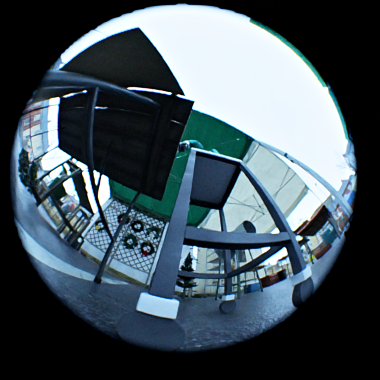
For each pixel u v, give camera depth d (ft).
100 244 5.403
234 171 1.913
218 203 2.342
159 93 1.529
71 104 1.546
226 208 10.282
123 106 1.688
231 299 0.662
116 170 2.515
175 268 0.315
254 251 9.367
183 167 9.398
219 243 0.445
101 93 1.497
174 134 1.905
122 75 0.723
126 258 5.847
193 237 0.460
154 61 0.431
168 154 2.120
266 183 8.471
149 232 7.785
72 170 3.607
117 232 1.421
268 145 3.696
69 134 2.111
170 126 1.837
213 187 2.154
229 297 0.695
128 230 7.488
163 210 10.731
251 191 9.966
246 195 9.971
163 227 9.036
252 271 6.624
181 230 0.481
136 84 1.182
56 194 2.276
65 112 1.668
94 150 2.305
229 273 0.995
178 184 10.477
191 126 6.699
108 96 1.554
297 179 6.636
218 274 1.043
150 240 7.544
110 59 0.310
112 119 1.844
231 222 10.874
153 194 2.705
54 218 6.187
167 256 0.356
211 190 2.196
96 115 1.794
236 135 6.334
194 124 6.545
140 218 9.409
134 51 0.274
